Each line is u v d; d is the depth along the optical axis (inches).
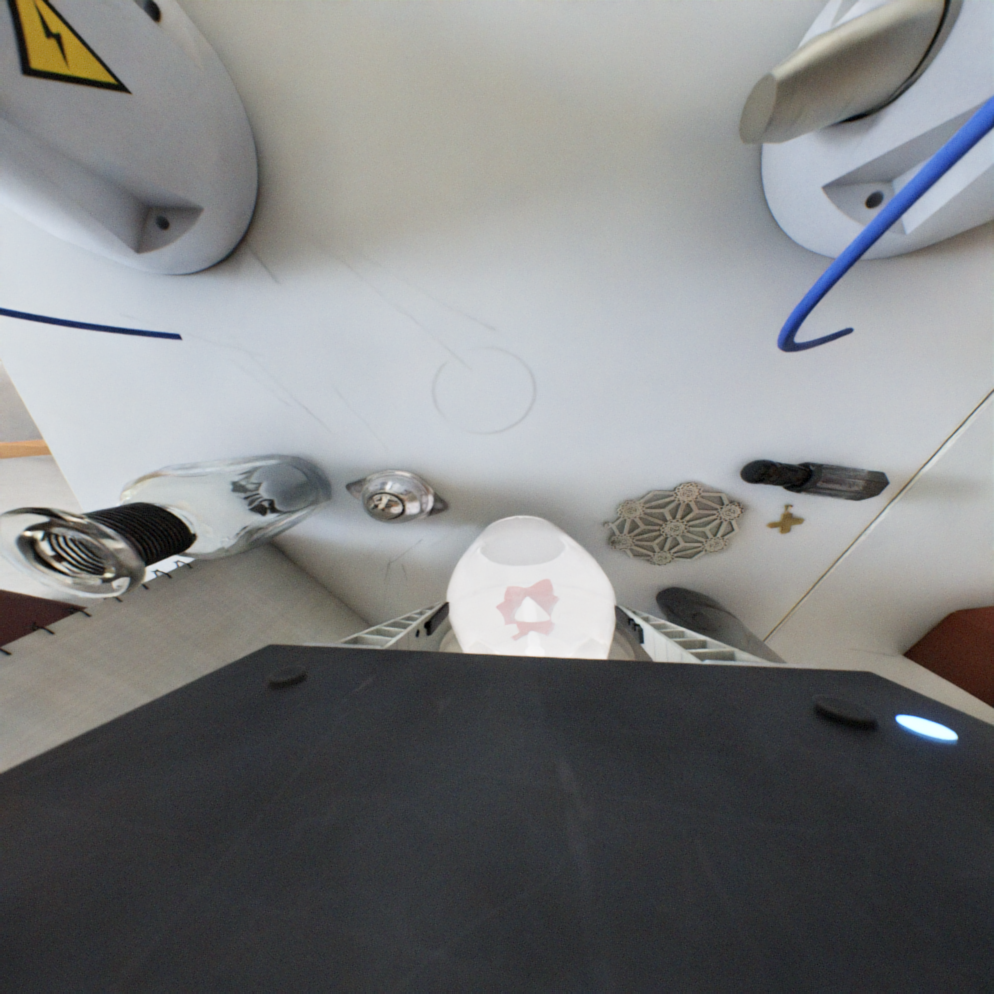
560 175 5.54
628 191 5.58
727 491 8.21
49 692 5.00
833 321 6.30
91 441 8.70
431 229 6.01
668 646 3.66
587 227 5.85
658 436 7.63
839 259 2.89
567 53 4.88
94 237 5.44
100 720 5.26
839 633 10.36
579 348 6.83
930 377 6.67
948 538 8.45
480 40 4.87
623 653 10.06
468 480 8.53
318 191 5.85
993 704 8.65
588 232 5.89
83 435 8.63
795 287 6.08
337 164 5.66
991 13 3.18
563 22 4.74
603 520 8.87
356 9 4.80
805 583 9.47
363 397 7.64
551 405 7.44
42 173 4.39
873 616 9.92
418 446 8.15
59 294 6.97
